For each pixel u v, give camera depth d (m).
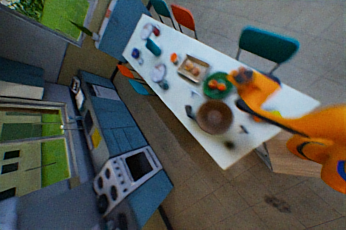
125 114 2.387
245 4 1.445
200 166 1.586
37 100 1.937
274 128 0.652
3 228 0.722
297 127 0.299
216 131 0.757
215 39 1.633
